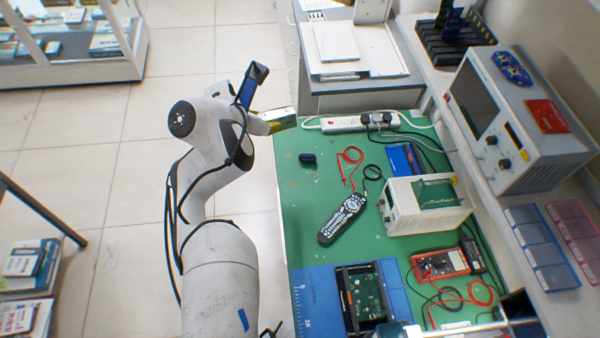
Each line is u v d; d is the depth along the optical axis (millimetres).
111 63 2368
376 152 1312
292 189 1210
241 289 458
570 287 588
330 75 1379
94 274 1773
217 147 636
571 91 775
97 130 2296
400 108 1523
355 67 1396
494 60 714
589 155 601
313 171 1255
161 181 2092
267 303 1718
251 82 778
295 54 1933
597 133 724
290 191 1206
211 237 502
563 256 615
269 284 1770
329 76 1383
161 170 2136
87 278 1759
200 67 2673
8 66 2275
